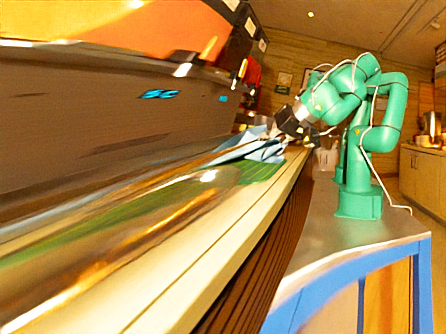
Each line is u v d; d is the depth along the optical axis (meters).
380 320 0.695
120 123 0.374
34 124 0.324
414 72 4.454
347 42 3.737
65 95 0.328
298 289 0.220
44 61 0.311
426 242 0.320
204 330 0.173
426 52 3.749
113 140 0.377
